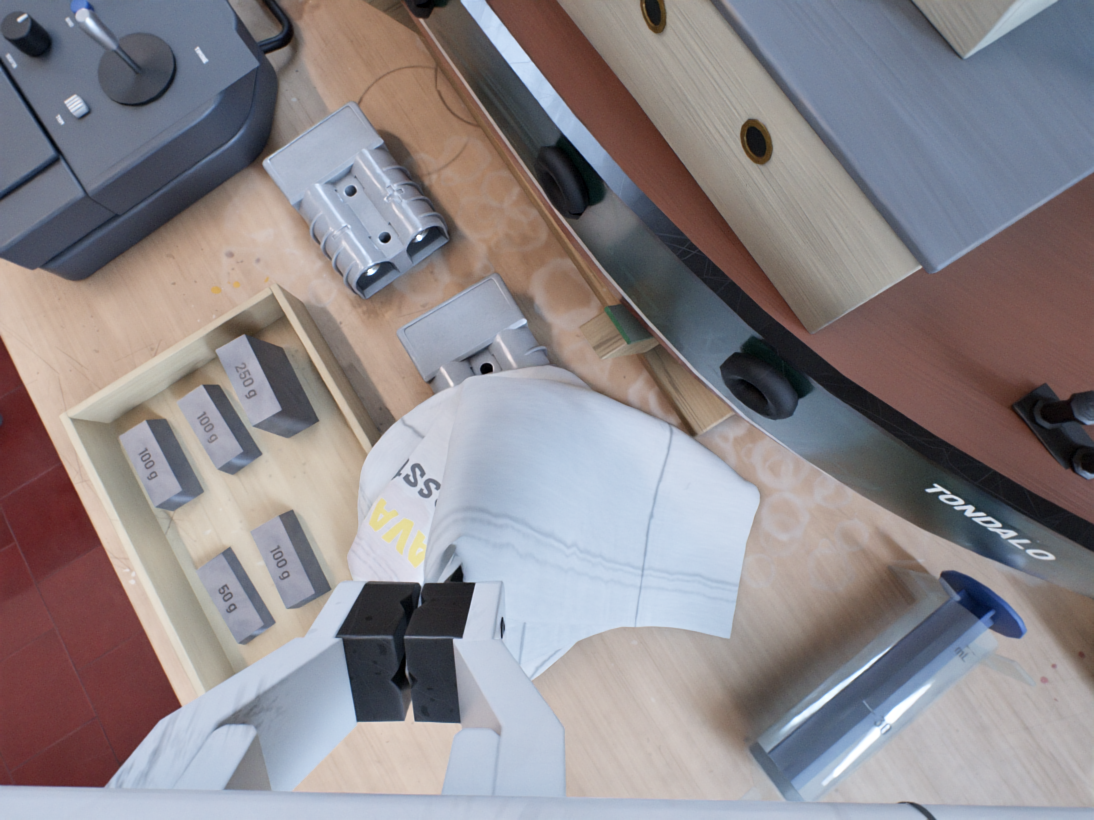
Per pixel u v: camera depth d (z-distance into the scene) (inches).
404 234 9.95
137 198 10.29
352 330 10.71
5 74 9.94
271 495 10.19
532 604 5.51
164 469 9.84
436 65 11.40
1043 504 4.20
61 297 11.11
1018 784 9.09
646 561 9.16
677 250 5.04
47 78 9.98
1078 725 9.16
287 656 3.10
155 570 9.48
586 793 9.39
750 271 5.66
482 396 7.36
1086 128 3.58
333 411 10.35
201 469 10.32
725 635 9.52
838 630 9.54
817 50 3.76
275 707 2.91
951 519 5.36
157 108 9.79
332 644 3.20
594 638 9.72
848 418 4.88
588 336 7.88
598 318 7.91
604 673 9.63
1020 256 5.37
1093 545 4.10
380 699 3.43
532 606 5.51
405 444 9.32
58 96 9.92
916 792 9.14
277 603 9.92
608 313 7.89
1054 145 3.58
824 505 9.84
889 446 4.79
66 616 41.81
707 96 4.74
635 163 6.04
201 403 9.97
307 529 10.07
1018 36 3.69
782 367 5.03
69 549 42.50
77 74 9.96
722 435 10.09
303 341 9.66
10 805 1.98
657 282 5.95
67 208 9.70
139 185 10.10
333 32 11.63
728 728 9.42
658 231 5.10
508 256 10.76
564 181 5.71
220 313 10.89
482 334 9.55
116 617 41.61
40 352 10.97
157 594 9.21
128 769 2.40
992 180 3.57
